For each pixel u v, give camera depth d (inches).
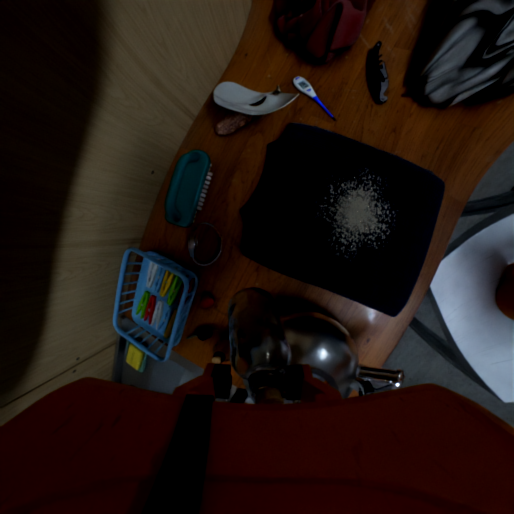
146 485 2.09
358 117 14.92
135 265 19.70
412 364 49.36
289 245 15.68
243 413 3.23
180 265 18.03
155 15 10.01
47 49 7.69
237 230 17.61
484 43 12.13
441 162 14.02
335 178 14.51
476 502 2.10
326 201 14.95
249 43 15.62
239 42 15.76
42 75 7.71
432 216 12.93
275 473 2.12
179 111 15.08
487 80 11.90
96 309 16.42
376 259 13.95
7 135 7.56
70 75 8.20
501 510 2.10
